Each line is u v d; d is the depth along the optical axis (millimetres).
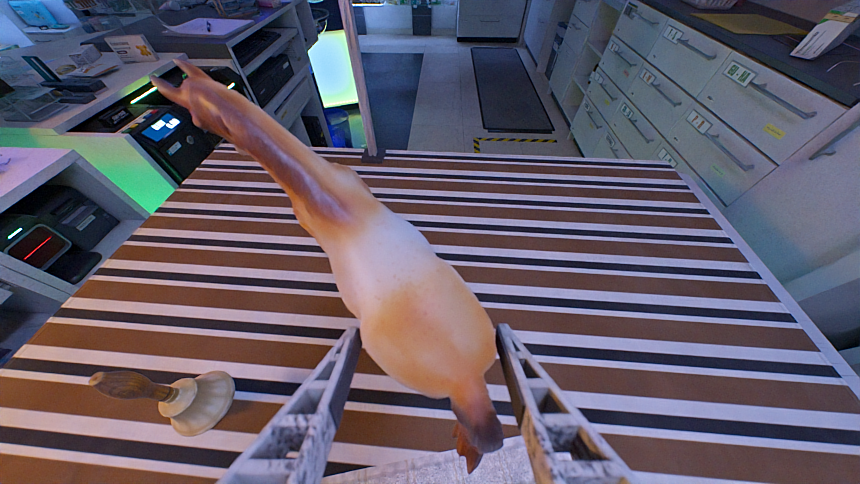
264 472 71
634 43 1551
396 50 3843
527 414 85
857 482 322
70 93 749
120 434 357
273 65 1289
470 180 680
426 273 104
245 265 524
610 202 627
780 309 460
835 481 323
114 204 667
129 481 327
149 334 441
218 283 499
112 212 694
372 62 3557
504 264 522
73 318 458
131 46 912
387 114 2674
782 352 416
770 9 1293
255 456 77
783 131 857
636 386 389
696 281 496
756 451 341
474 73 3300
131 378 276
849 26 817
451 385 100
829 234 747
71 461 339
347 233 113
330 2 2076
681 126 1225
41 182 516
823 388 385
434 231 575
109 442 352
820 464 333
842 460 335
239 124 100
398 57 3667
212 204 632
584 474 68
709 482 324
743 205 963
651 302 470
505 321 451
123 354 421
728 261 523
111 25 3224
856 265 643
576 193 648
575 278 501
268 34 1323
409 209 617
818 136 777
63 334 441
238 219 601
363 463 337
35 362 414
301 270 516
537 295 480
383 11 4117
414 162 729
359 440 352
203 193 656
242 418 368
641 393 383
